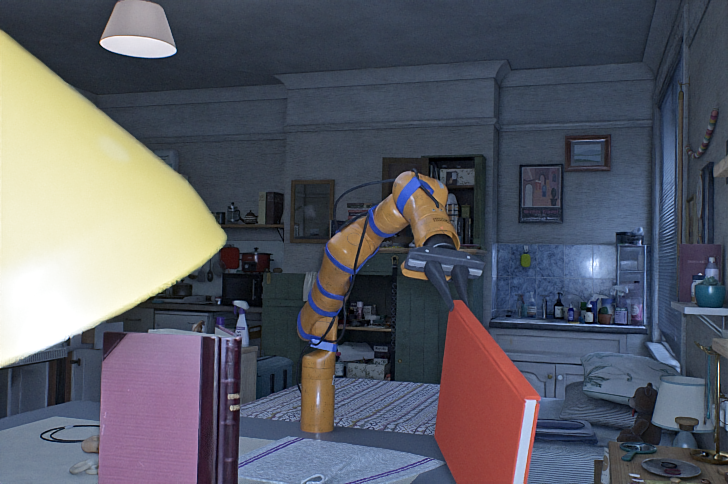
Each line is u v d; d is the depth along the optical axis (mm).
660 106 5117
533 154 5514
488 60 5250
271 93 6171
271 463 1618
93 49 5198
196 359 1131
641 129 5287
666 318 4518
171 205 243
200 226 254
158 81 6093
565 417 3075
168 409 1139
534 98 5527
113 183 230
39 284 202
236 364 1125
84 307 207
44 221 209
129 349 1157
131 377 1155
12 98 226
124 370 1158
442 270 1170
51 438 1814
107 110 6697
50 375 5443
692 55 3298
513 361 4917
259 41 4924
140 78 6005
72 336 4995
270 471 1556
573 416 3069
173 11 4365
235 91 6247
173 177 263
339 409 3302
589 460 2632
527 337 4898
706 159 2847
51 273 204
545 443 2817
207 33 4775
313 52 5155
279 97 6161
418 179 1325
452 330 1115
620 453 1998
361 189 5617
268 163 6183
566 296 5398
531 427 855
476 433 994
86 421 2011
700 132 3018
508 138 5576
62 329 203
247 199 6231
